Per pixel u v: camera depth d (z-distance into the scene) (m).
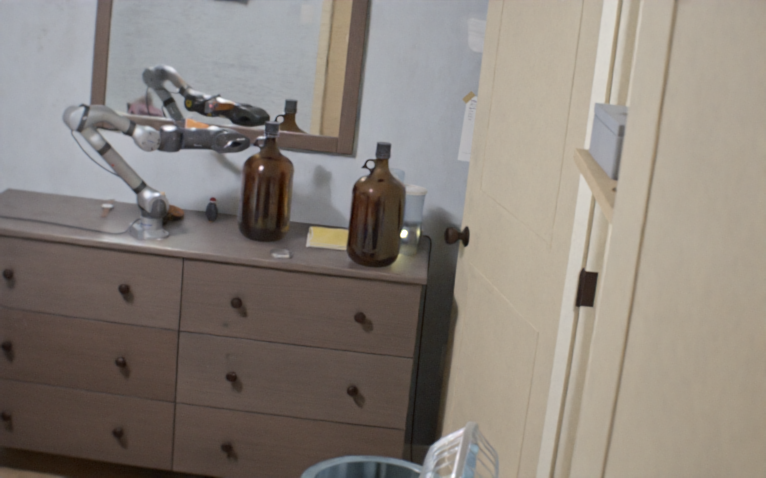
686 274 0.845
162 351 3.552
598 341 1.126
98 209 3.807
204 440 3.606
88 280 3.511
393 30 3.843
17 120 3.904
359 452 3.609
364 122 3.900
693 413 0.785
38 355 3.558
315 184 3.940
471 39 3.846
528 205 3.117
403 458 4.115
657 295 0.922
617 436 1.000
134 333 3.542
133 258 3.497
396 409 3.581
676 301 0.864
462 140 3.908
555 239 2.924
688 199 0.862
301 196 3.948
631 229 1.039
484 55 3.538
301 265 3.485
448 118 3.896
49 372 3.569
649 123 1.012
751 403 0.672
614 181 1.602
